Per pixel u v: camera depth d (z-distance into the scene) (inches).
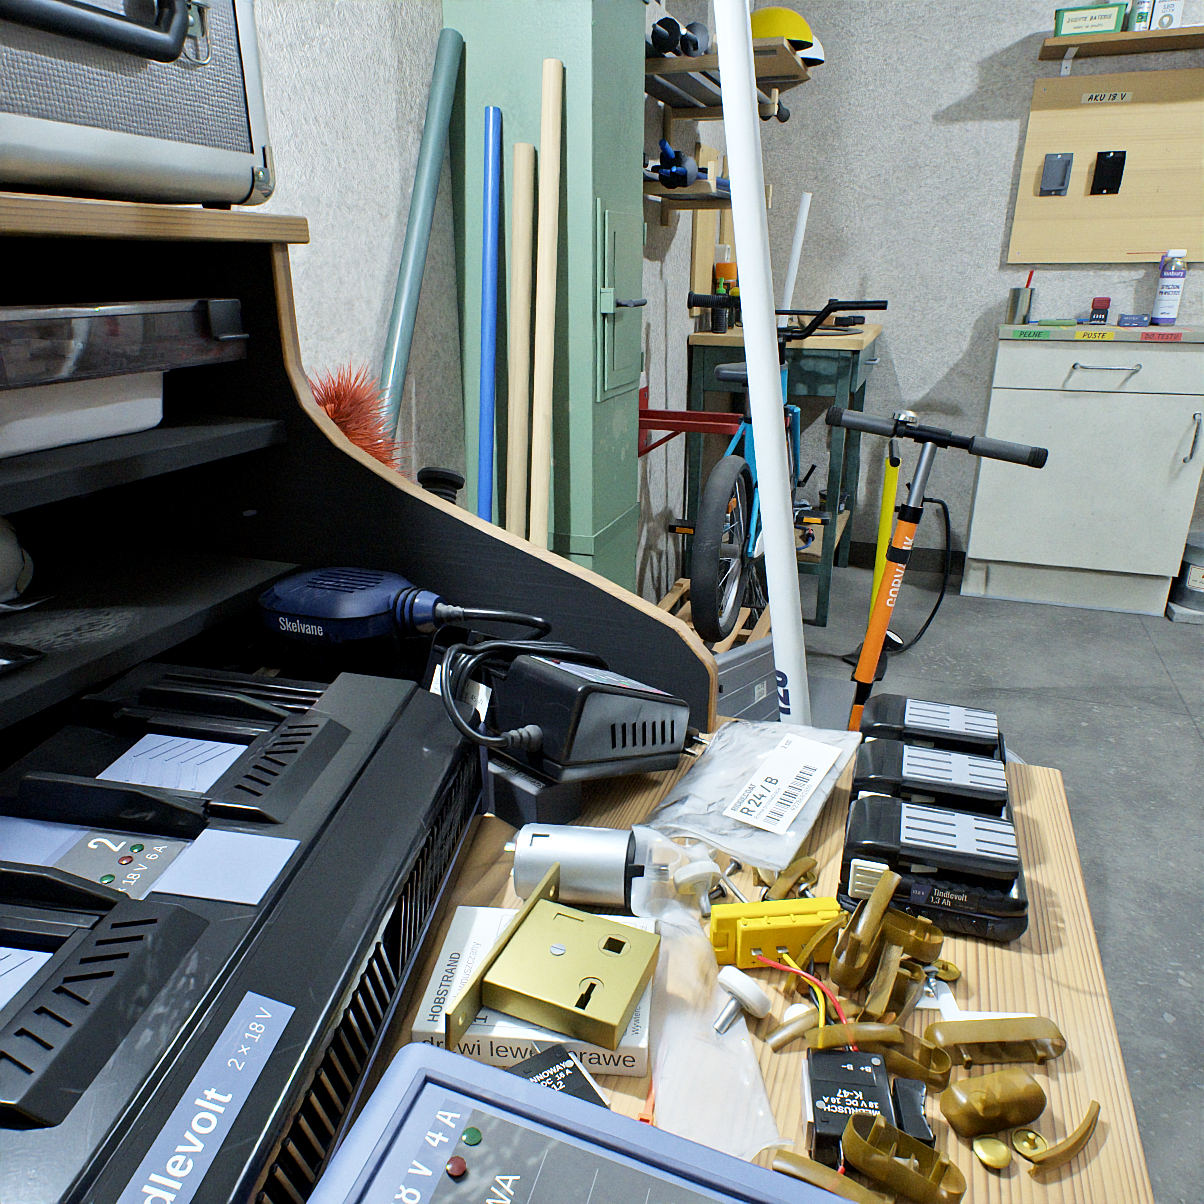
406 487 26.66
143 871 14.55
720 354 107.68
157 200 25.43
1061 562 117.58
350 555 27.80
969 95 114.64
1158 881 67.81
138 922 12.77
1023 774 23.86
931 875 18.21
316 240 43.55
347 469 26.85
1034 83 111.56
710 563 69.26
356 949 13.59
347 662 24.33
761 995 15.62
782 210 125.52
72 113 19.74
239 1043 11.61
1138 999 57.05
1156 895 66.32
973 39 112.76
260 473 27.91
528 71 50.90
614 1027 14.46
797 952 17.11
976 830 18.69
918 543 133.69
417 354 52.97
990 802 19.95
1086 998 16.68
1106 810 76.42
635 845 18.17
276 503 28.08
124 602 25.19
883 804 19.52
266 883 13.96
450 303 55.80
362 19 44.99
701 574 69.56
